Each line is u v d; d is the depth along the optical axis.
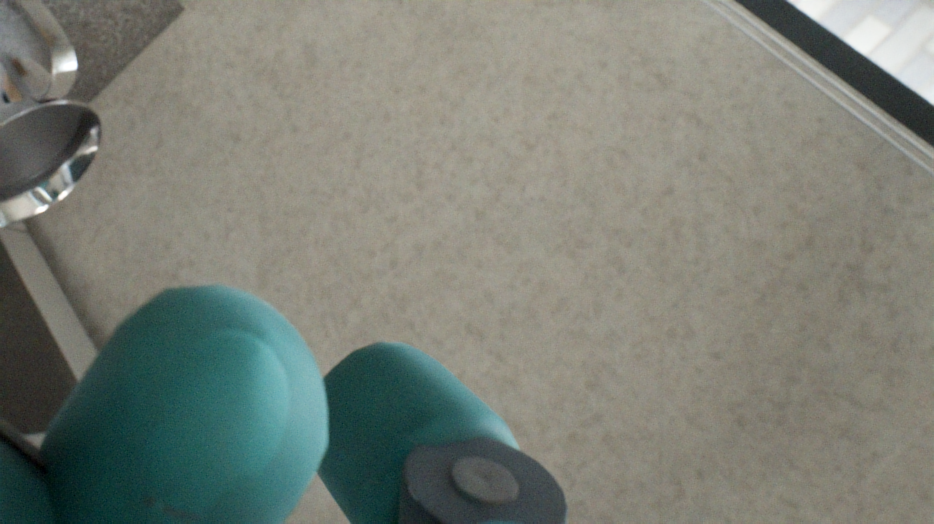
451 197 0.567
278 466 0.064
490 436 0.092
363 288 0.569
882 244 0.470
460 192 0.566
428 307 0.549
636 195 0.525
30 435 0.465
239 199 0.624
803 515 0.444
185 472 0.062
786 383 0.466
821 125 0.501
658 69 0.545
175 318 0.068
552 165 0.550
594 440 0.490
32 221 0.686
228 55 0.669
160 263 0.631
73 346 0.575
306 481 0.067
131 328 0.070
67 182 0.558
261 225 0.611
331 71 0.631
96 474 0.065
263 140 0.633
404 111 0.600
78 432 0.068
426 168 0.580
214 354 0.065
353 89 0.620
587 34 0.570
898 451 0.439
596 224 0.528
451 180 0.571
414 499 0.082
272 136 0.631
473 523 0.079
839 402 0.454
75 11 0.612
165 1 0.671
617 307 0.509
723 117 0.522
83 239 0.662
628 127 0.540
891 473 0.437
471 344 0.532
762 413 0.465
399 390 0.097
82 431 0.067
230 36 0.674
